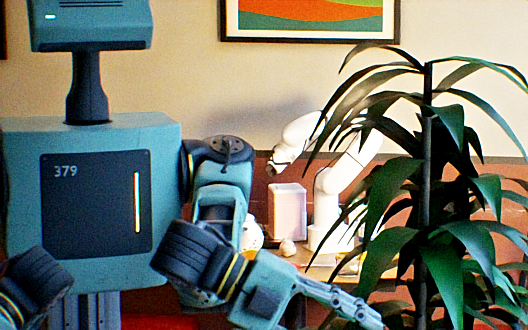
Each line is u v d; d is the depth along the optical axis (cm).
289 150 468.0
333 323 270.8
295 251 471.8
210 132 522.8
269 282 177.0
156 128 228.8
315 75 514.7
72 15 219.8
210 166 231.5
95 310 249.7
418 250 253.1
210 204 225.6
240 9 512.5
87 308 248.9
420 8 506.3
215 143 236.4
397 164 250.9
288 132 465.2
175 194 232.8
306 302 529.6
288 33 512.0
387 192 244.9
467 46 506.6
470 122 511.1
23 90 528.3
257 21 512.6
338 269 259.3
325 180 465.1
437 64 508.9
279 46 514.4
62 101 527.3
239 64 517.2
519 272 518.3
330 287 183.7
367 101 252.8
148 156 228.5
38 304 184.6
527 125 508.9
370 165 518.0
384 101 267.5
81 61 227.2
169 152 230.9
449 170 514.9
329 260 465.4
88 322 249.3
